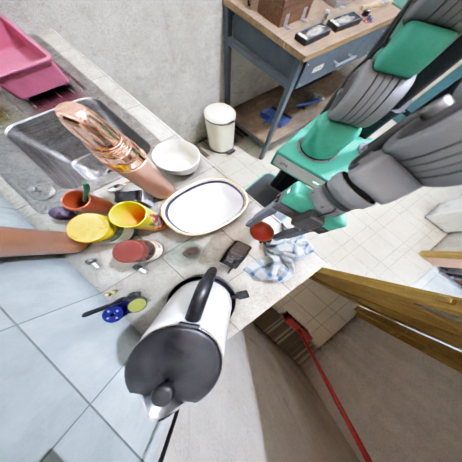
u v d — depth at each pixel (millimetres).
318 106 1401
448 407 646
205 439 298
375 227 1457
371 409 766
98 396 234
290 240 406
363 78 283
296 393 741
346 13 717
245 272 425
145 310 389
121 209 329
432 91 1395
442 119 97
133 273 403
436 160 111
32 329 241
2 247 248
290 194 192
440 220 1428
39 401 192
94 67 517
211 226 424
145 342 179
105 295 360
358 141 519
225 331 235
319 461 476
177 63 840
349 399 845
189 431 289
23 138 485
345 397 862
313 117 1373
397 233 1462
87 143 213
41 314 265
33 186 398
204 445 288
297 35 670
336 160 498
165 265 413
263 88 1347
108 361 280
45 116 477
